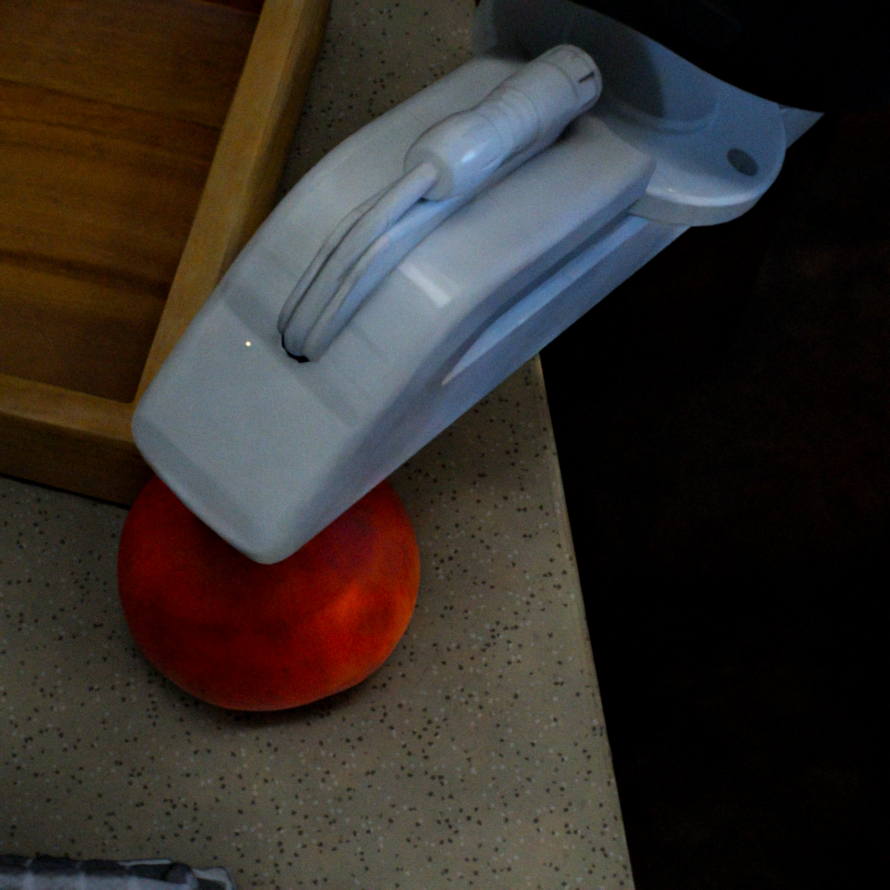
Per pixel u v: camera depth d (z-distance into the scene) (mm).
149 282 595
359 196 365
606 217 397
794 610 1523
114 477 560
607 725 1492
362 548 518
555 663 574
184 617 516
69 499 585
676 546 1536
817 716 1498
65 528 582
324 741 565
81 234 599
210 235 554
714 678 1505
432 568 582
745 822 1472
